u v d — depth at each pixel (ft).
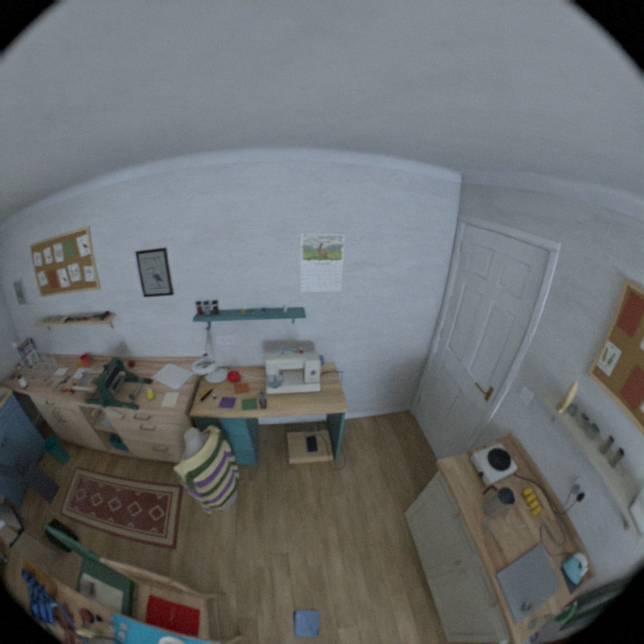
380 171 4.948
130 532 3.784
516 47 0.422
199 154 4.187
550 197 2.760
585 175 1.639
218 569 3.599
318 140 3.803
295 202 5.096
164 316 5.869
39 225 3.946
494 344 4.690
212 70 1.135
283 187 4.912
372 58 1.041
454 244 5.905
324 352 6.960
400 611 2.652
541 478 2.760
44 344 5.557
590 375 2.225
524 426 3.576
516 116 1.248
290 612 2.801
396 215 5.461
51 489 3.554
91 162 2.624
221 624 2.241
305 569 3.862
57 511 3.192
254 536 4.567
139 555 3.300
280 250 5.547
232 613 2.584
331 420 7.211
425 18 0.499
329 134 3.349
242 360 6.758
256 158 4.531
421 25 0.569
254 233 5.293
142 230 4.817
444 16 0.434
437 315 6.897
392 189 5.164
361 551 4.272
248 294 5.925
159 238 4.984
